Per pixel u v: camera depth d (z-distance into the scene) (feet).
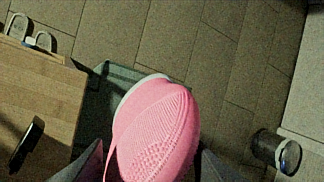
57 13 3.147
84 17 3.308
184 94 0.429
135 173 0.366
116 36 3.541
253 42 4.688
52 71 0.871
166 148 0.359
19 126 0.845
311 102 4.773
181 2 3.904
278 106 5.290
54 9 3.122
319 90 4.658
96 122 3.575
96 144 0.413
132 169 0.373
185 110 0.391
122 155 0.410
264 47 4.840
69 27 3.242
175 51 3.984
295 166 4.425
